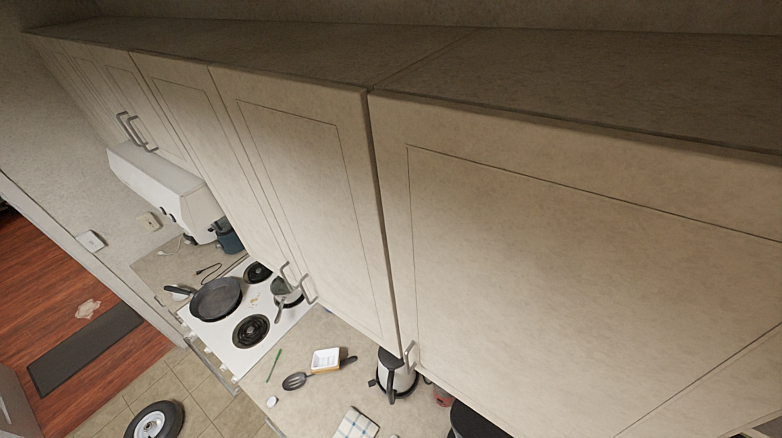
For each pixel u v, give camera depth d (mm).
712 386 297
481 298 437
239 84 490
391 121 344
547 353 420
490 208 332
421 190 381
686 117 233
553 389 463
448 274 451
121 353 2485
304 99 414
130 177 1096
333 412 1207
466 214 359
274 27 733
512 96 293
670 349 301
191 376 2290
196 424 2044
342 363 1332
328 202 542
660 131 223
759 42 342
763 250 211
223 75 503
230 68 484
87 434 2060
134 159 1091
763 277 220
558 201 280
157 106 787
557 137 248
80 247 1713
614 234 267
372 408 1205
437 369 694
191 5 1010
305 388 1284
